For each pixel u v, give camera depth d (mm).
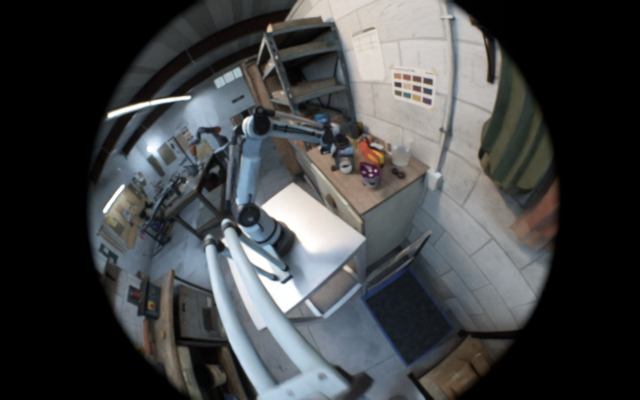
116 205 1407
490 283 391
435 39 214
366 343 853
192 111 3182
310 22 458
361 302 1111
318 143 509
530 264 162
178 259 1965
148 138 2619
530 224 124
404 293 928
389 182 623
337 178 723
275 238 482
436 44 227
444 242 721
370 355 769
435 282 935
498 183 251
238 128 341
